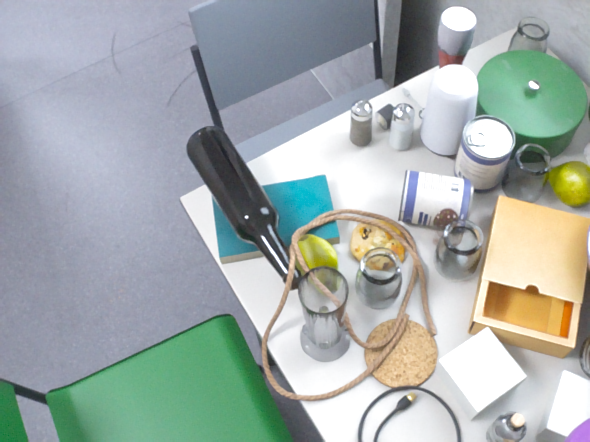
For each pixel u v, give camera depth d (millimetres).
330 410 890
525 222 960
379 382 906
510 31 1210
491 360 863
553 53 1182
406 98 1141
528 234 950
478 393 842
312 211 1014
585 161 1067
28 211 1931
